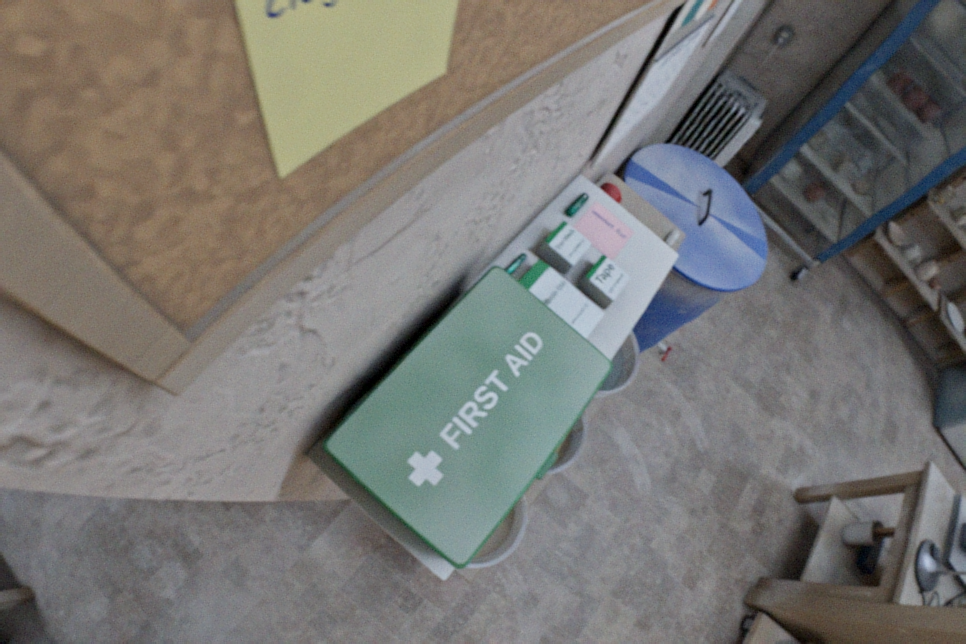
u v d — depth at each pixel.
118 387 0.134
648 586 1.568
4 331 0.079
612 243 0.622
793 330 2.204
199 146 0.090
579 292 0.554
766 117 2.362
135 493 0.188
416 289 0.381
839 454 1.967
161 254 0.101
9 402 0.091
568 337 0.456
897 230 2.025
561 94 0.321
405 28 0.117
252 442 0.292
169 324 0.114
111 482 0.162
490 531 0.372
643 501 1.699
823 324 2.280
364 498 0.441
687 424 1.863
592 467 1.717
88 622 1.127
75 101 0.057
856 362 2.236
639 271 0.613
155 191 0.087
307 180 0.135
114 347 0.098
